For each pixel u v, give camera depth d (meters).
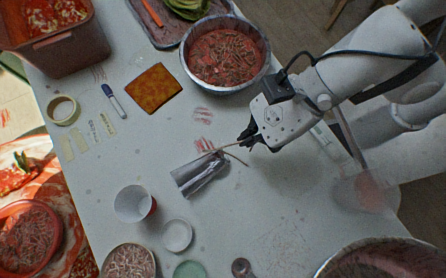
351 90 0.314
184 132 0.644
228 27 0.681
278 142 0.398
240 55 0.656
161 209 0.582
